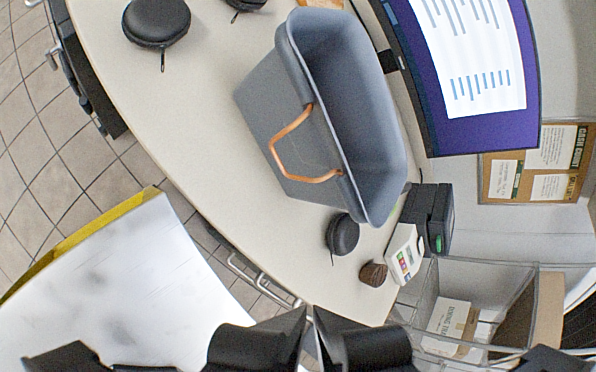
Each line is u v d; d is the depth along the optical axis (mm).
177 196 792
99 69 114
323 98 255
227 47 216
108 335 113
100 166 547
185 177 191
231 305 231
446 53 288
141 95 152
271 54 150
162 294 171
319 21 145
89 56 104
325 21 150
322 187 214
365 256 446
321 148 175
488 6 182
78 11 74
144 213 167
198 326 195
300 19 126
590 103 193
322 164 188
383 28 316
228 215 225
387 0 271
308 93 138
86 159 500
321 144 173
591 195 282
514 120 284
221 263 927
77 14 74
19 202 251
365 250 445
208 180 209
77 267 107
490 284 959
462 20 228
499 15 181
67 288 92
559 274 435
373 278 405
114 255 140
